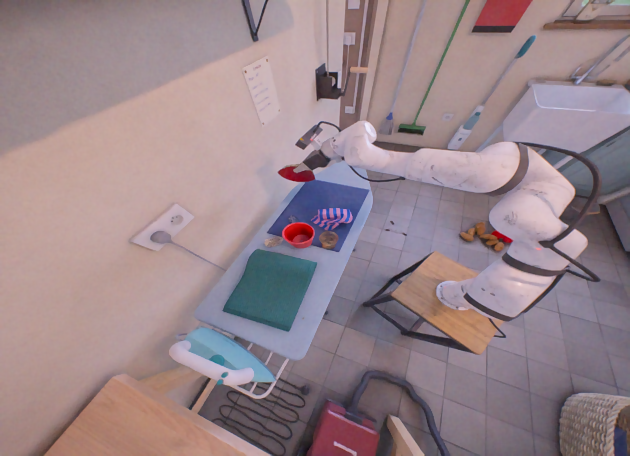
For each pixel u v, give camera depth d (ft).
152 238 1.706
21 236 1.086
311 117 3.581
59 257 1.259
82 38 1.012
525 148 1.155
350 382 3.804
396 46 5.604
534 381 3.675
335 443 2.912
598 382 3.622
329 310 4.593
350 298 4.728
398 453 2.914
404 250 5.406
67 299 1.382
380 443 3.313
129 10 1.118
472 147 7.501
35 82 0.940
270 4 1.917
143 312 1.985
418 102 6.706
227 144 2.110
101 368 1.813
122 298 1.734
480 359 3.910
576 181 5.731
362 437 2.935
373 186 6.936
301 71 2.779
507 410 3.468
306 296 2.172
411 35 5.309
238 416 3.601
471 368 3.835
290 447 3.339
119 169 1.360
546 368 3.777
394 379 3.687
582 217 0.954
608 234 5.375
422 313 2.347
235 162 2.318
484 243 5.406
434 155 1.275
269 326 2.013
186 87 1.536
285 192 3.822
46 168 1.071
